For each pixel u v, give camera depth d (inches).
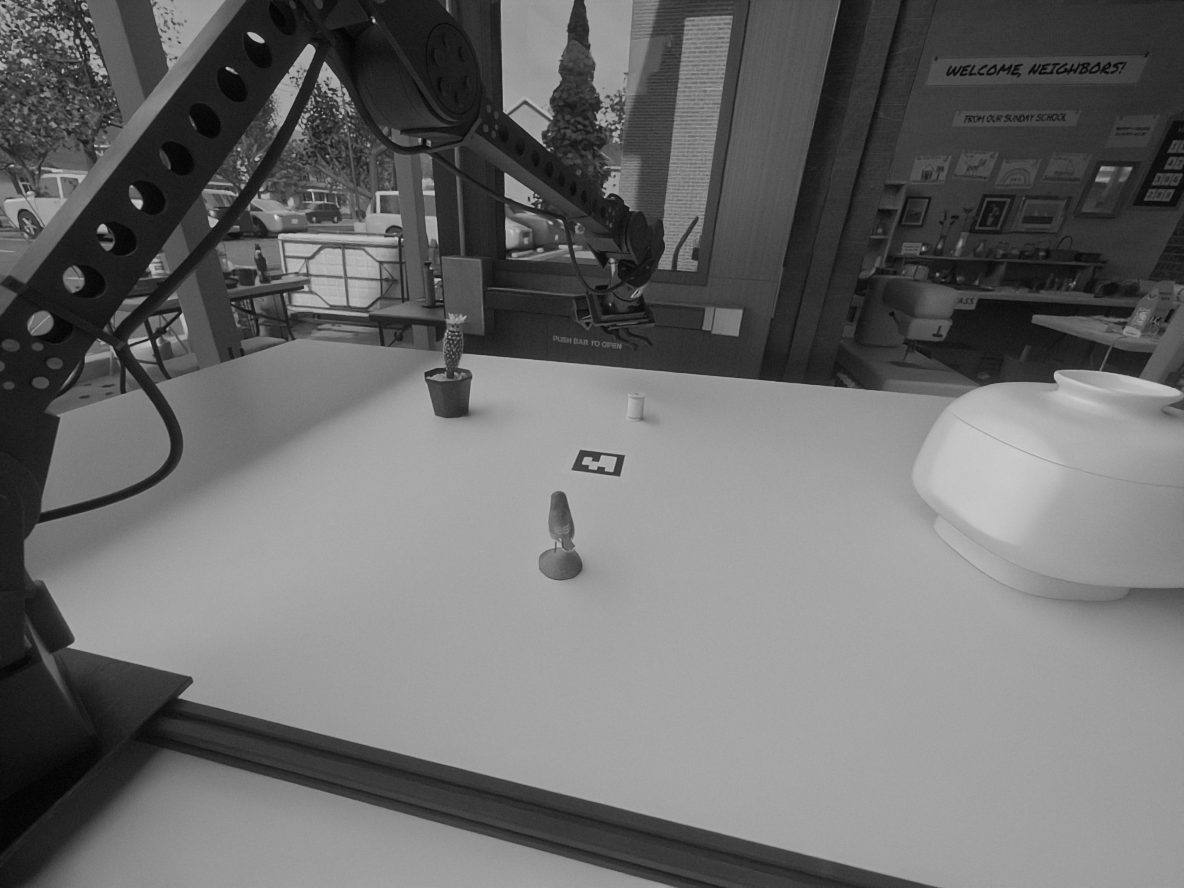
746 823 10.47
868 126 36.16
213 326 68.18
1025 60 150.82
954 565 18.75
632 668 13.98
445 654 14.22
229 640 14.42
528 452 26.47
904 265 172.08
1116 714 13.14
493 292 47.01
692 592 16.92
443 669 13.75
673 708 12.88
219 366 38.68
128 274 9.90
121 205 9.54
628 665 14.07
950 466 18.25
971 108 158.29
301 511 20.65
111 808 10.34
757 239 39.88
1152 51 143.96
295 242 194.48
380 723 12.25
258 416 29.78
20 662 9.52
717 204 39.73
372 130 13.96
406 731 12.08
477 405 32.68
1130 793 11.29
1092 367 157.51
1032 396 17.31
